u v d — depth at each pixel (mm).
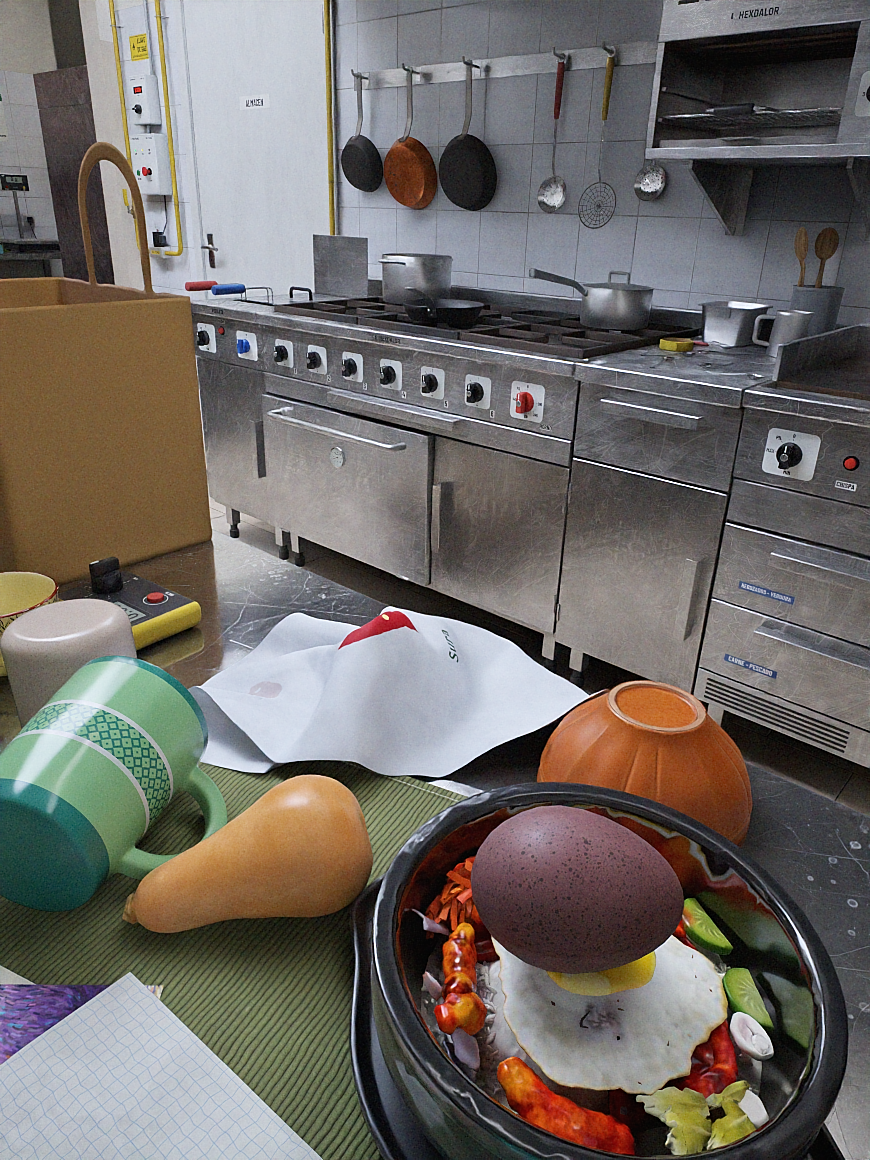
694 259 2372
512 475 2125
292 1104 326
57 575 758
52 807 375
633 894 281
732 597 1813
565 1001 304
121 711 428
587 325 2313
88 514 764
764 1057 303
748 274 2284
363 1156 308
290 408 2614
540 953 285
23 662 501
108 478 768
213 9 3371
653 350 2074
